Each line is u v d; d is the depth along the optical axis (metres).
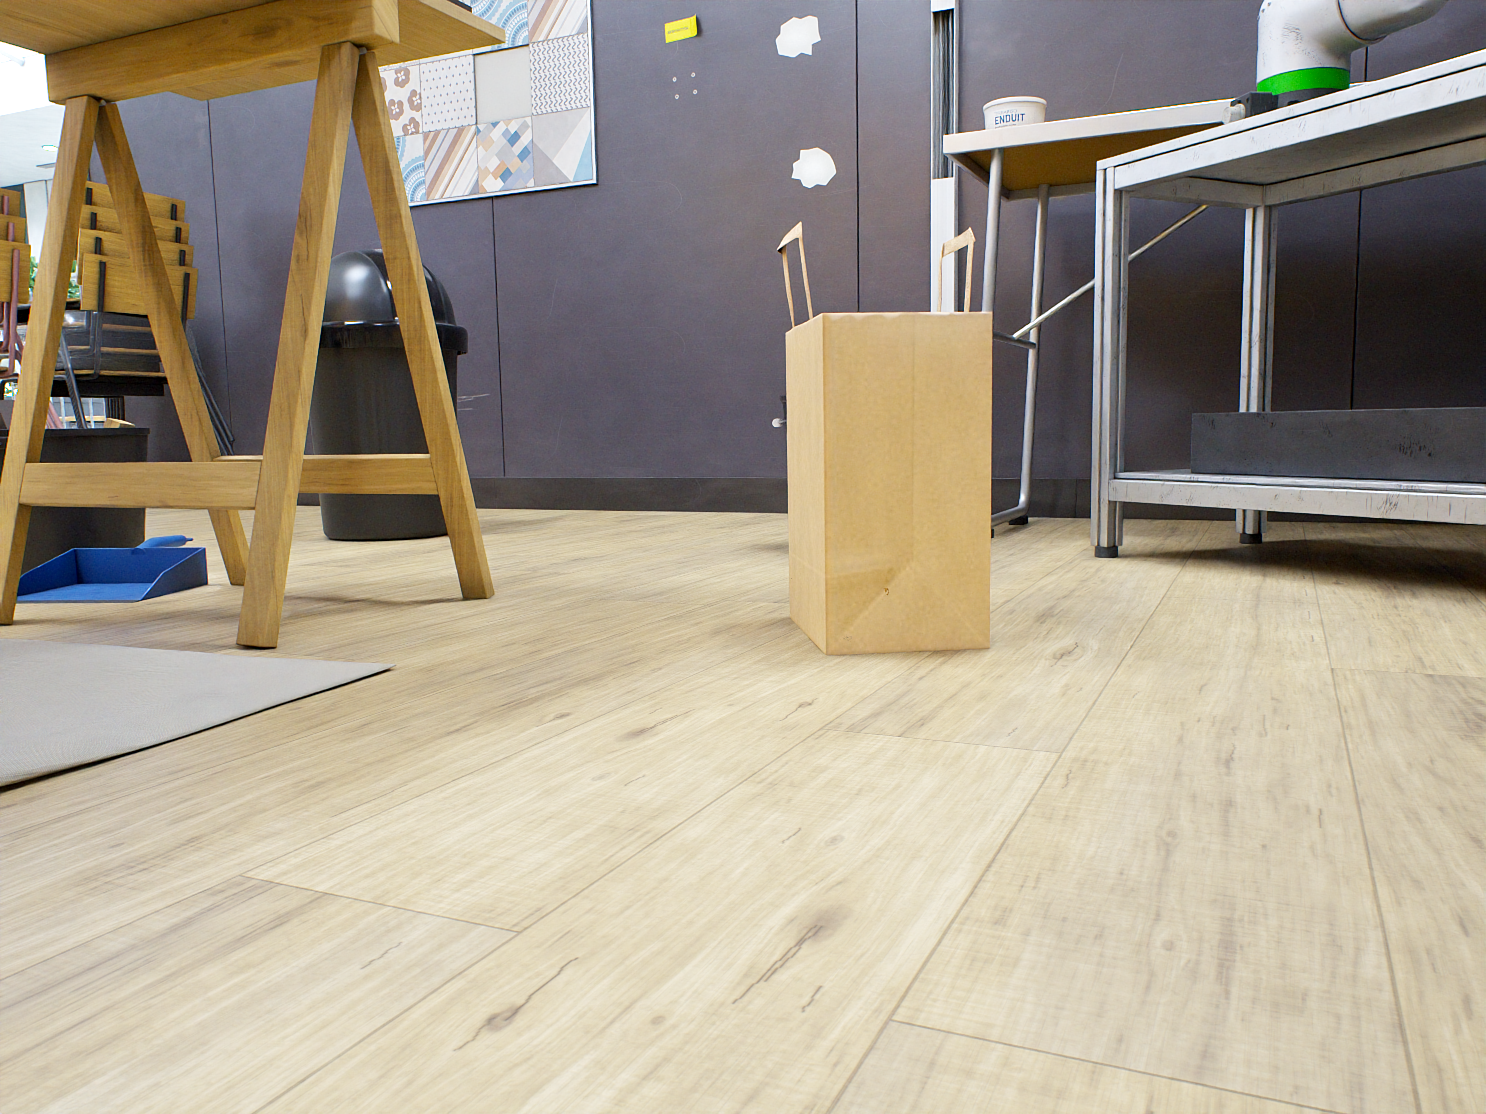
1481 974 0.499
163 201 3.738
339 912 0.585
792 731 0.915
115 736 0.900
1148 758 0.824
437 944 0.547
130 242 1.686
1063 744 0.864
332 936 0.557
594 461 3.429
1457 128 1.718
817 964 0.519
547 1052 0.450
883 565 1.214
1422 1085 0.417
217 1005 0.492
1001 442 2.915
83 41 1.559
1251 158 1.723
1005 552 2.136
